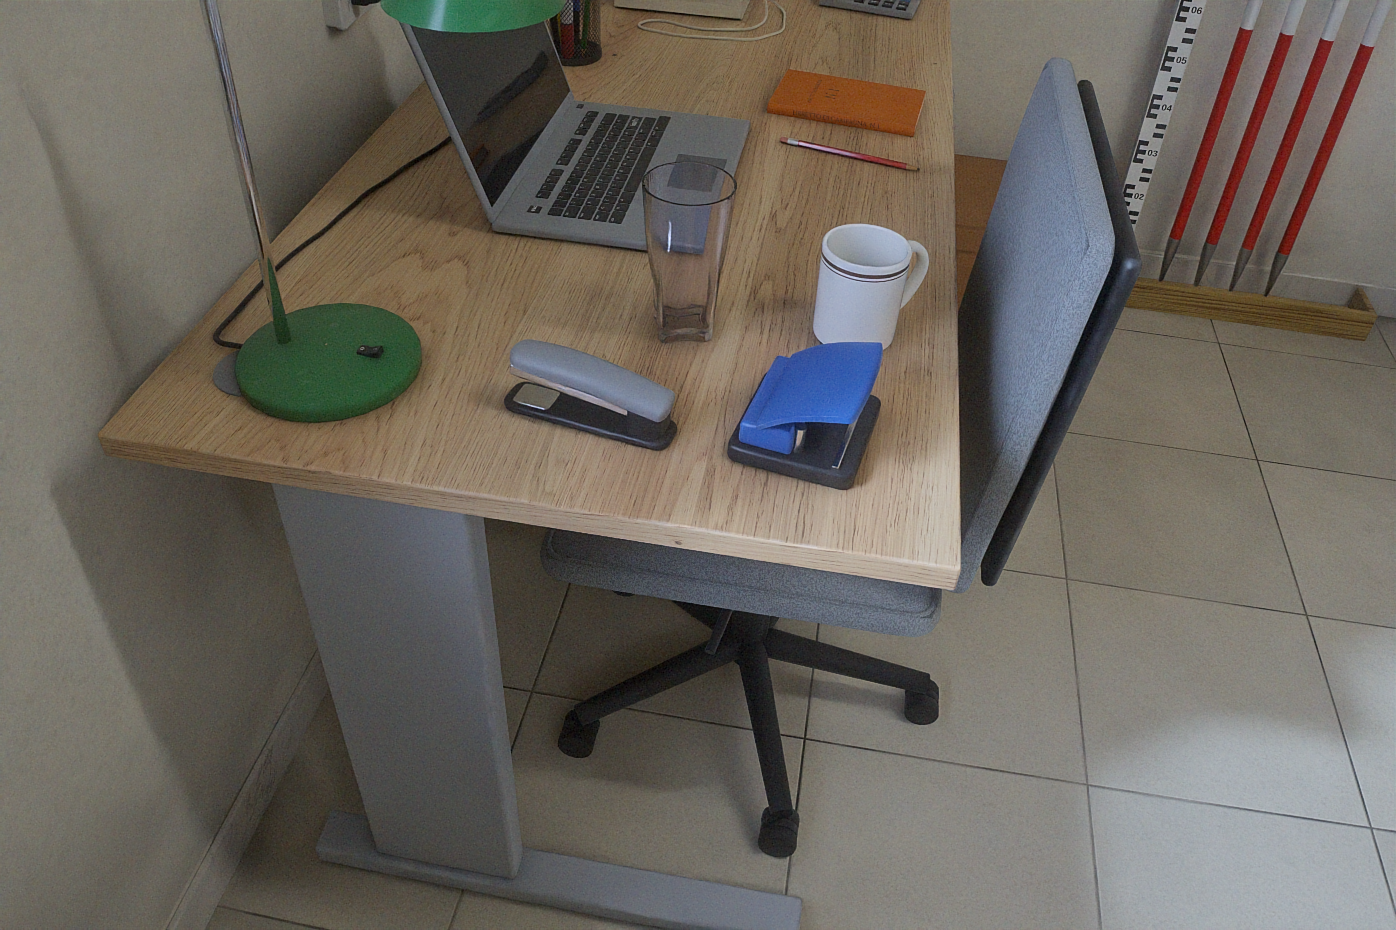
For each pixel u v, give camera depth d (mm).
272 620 1403
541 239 1147
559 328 1026
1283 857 1446
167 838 1214
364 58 1422
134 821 1142
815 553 830
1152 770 1545
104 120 937
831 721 1587
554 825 1441
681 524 838
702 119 1360
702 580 1172
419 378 959
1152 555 1874
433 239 1138
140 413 906
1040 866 1426
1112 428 2135
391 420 914
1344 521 1962
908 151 1349
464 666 1067
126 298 1008
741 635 1527
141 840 1160
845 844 1440
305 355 938
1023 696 1636
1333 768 1557
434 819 1272
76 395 958
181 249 1084
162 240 1050
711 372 985
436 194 1211
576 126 1328
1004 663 1682
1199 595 1807
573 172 1235
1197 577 1839
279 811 1434
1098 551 1876
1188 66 2238
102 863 1092
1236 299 2410
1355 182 2327
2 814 931
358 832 1375
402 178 1236
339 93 1368
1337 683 1677
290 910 1333
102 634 1045
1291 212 2397
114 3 924
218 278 1160
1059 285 912
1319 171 2249
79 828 1046
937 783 1516
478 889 1347
